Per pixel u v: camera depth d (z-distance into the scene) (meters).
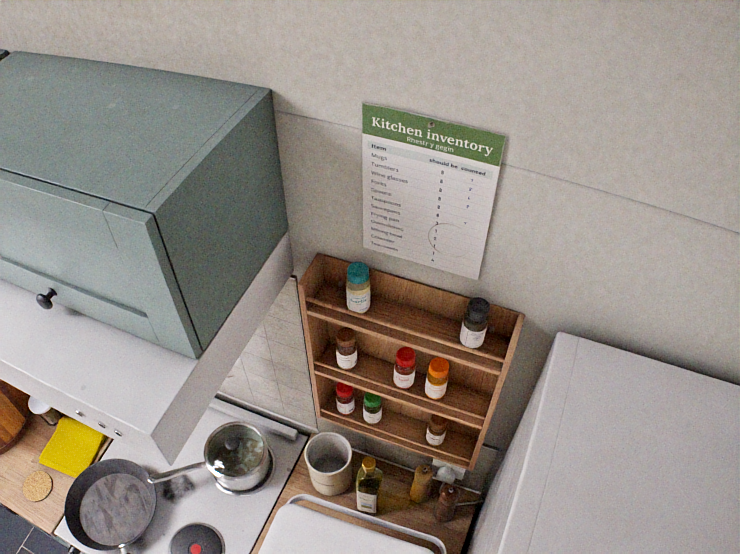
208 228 0.831
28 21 0.947
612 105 0.698
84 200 0.716
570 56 0.674
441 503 1.488
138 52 0.917
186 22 0.840
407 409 1.426
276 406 1.694
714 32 0.578
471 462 1.332
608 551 0.743
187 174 0.743
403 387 1.246
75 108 0.858
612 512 0.779
